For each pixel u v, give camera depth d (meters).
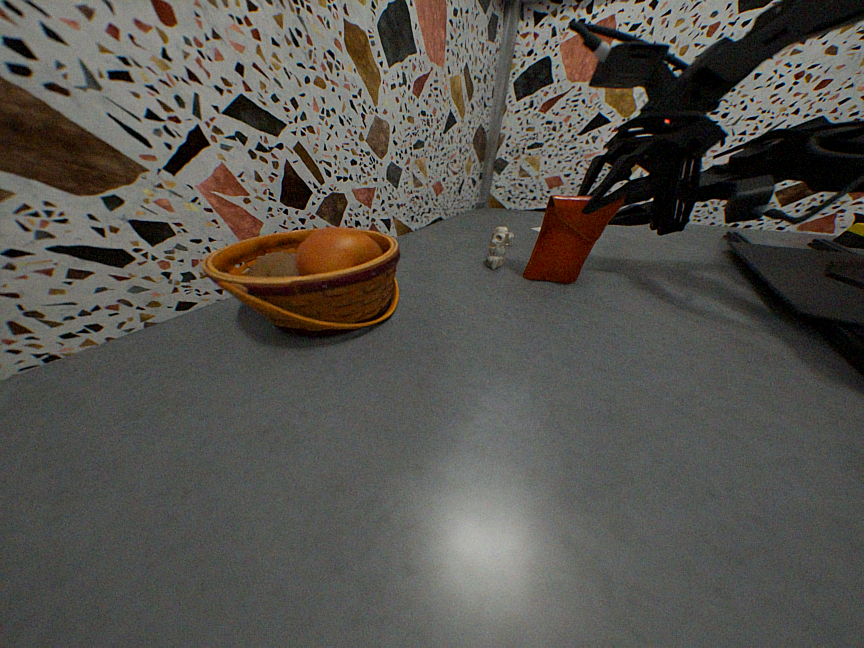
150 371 0.262
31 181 0.221
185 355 0.282
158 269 0.314
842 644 0.115
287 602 0.127
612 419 0.212
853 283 0.365
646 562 0.138
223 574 0.135
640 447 0.191
